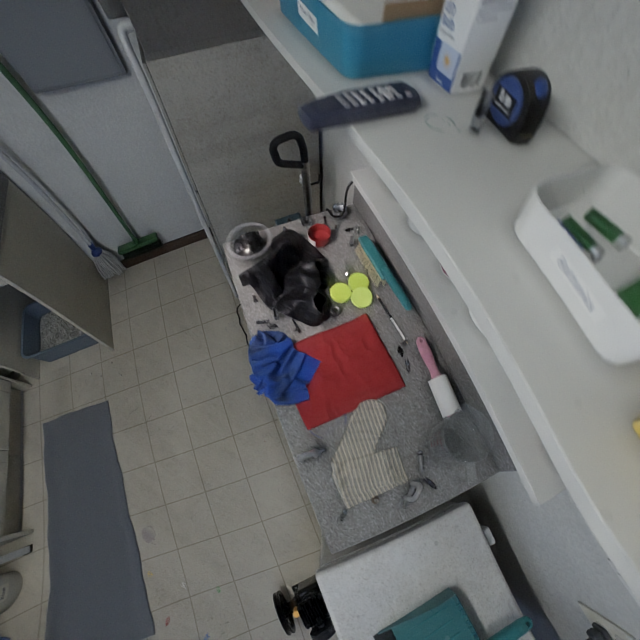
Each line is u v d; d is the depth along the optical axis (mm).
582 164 336
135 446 1629
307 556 1420
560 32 330
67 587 1338
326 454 788
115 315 1958
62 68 1046
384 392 844
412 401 840
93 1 978
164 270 2093
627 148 310
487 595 680
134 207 1743
